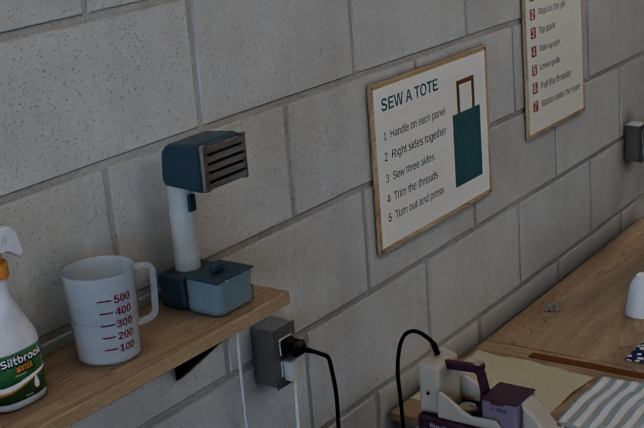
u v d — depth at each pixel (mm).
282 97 1913
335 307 2105
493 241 2575
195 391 1819
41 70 1499
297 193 1975
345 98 2057
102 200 1614
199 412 1831
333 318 2105
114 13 1595
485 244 2545
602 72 2977
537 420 1859
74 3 1530
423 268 2342
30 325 1404
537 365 2417
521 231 2683
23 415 1380
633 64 3141
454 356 1976
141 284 1695
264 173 1897
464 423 1919
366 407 2228
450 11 2315
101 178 1607
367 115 2118
